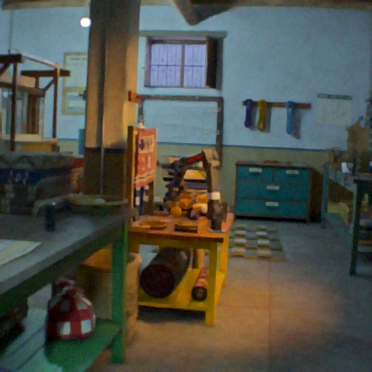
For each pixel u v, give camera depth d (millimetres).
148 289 2993
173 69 10186
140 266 4147
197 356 2454
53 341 2049
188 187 3432
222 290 3577
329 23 6714
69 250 1518
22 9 7346
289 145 6927
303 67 6816
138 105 7026
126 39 3357
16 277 1178
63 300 2114
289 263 4434
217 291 3177
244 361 2410
